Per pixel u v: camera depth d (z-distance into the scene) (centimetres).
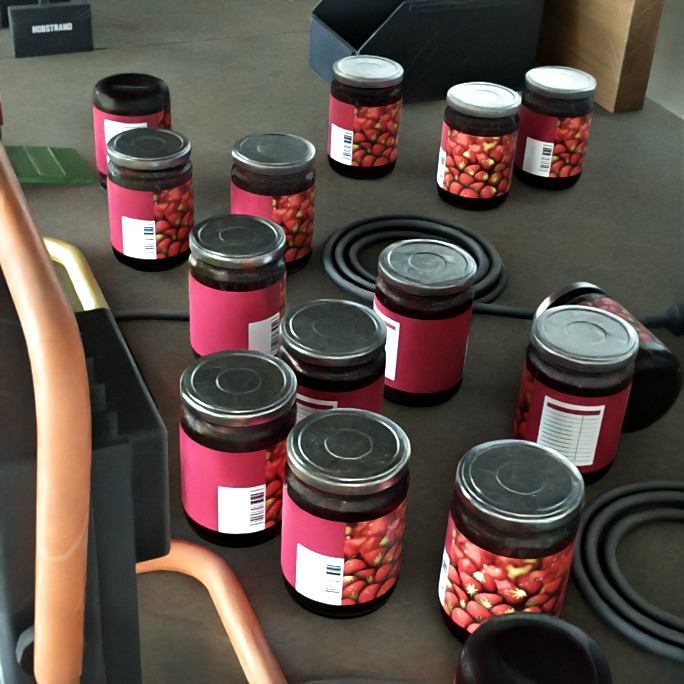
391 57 138.0
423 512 80.9
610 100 142.9
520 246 113.6
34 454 38.1
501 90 116.8
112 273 105.5
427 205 119.9
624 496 81.4
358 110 119.0
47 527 36.6
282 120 136.2
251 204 101.8
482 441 87.8
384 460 67.5
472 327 101.0
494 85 117.6
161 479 48.0
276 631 71.2
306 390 77.9
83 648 41.8
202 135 131.5
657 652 69.7
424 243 89.5
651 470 86.0
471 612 68.6
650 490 82.0
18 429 39.0
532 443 69.4
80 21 149.1
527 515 64.1
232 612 69.9
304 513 67.9
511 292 106.2
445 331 86.5
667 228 118.4
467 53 141.7
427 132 135.4
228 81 145.5
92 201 116.9
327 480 65.9
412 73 140.2
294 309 80.5
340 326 79.3
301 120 136.5
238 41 157.7
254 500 74.1
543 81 119.5
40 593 38.1
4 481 37.6
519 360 97.1
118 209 102.4
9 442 38.4
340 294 104.4
